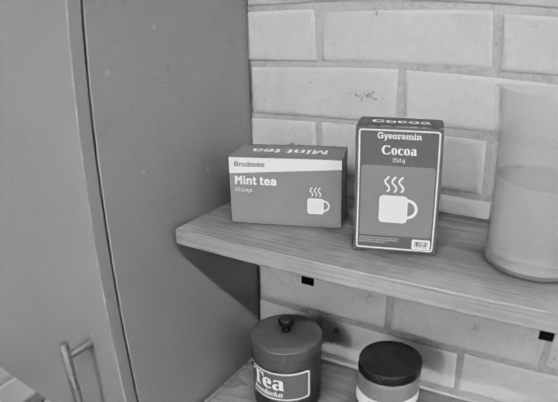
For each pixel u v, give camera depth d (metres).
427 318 0.684
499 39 0.533
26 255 0.611
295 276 0.782
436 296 0.447
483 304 0.425
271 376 0.662
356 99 0.643
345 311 0.753
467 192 0.608
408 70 0.598
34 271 0.612
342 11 0.619
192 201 0.648
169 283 0.632
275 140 0.726
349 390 0.726
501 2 0.516
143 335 0.603
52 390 0.702
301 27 0.651
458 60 0.563
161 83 0.565
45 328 0.645
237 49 0.677
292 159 0.568
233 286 0.761
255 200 0.594
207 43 0.622
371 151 0.490
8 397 0.953
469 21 0.542
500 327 0.631
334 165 0.559
